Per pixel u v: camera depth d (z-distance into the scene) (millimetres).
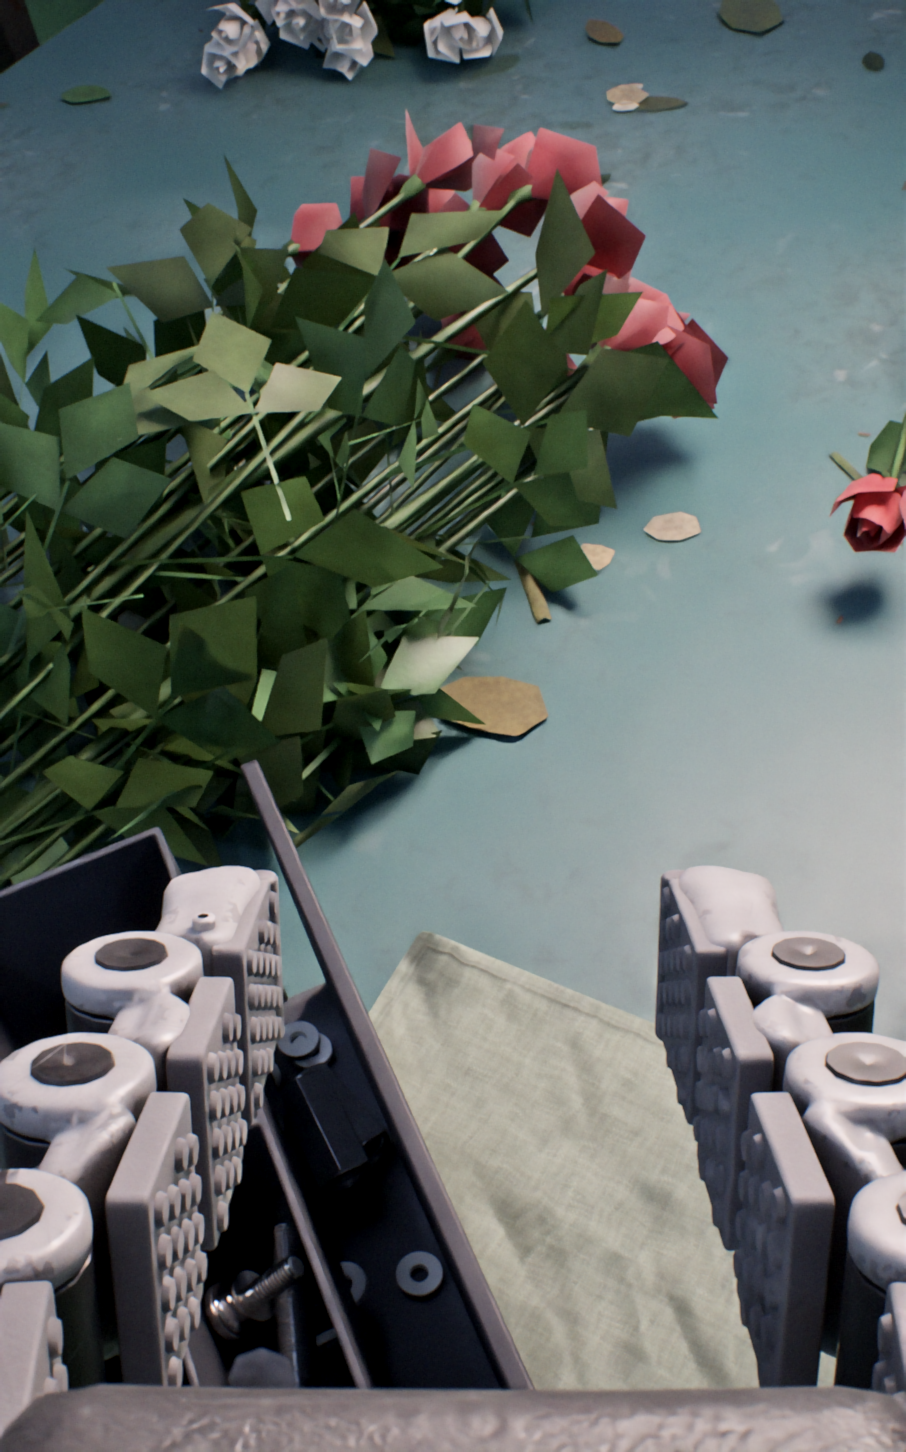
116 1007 159
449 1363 510
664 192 964
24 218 1072
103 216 1055
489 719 696
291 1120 538
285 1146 480
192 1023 153
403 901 643
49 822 650
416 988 613
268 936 185
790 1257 124
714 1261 523
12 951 533
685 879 186
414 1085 585
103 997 160
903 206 916
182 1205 135
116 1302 127
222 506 675
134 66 1207
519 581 755
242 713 606
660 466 794
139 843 521
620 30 1119
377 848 663
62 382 699
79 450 624
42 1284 113
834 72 1034
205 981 163
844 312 856
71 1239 118
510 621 738
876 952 592
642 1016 590
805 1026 153
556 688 706
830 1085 139
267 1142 439
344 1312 426
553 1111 569
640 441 809
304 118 1102
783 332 852
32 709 678
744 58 1064
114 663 602
